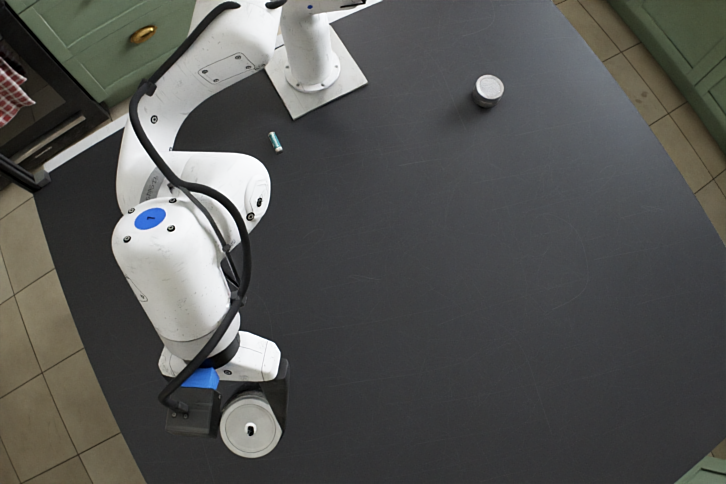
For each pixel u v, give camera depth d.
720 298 0.988
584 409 0.931
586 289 0.993
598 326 0.973
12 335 1.631
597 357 0.957
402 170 1.052
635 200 1.043
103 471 1.521
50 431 1.547
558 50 1.137
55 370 1.606
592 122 1.089
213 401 0.415
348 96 1.095
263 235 1.014
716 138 1.857
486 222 1.026
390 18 1.151
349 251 1.008
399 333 0.968
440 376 0.948
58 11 1.251
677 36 1.709
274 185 1.041
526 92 1.105
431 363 0.954
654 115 1.890
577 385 0.943
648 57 1.963
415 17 1.153
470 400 0.936
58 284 1.686
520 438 0.917
